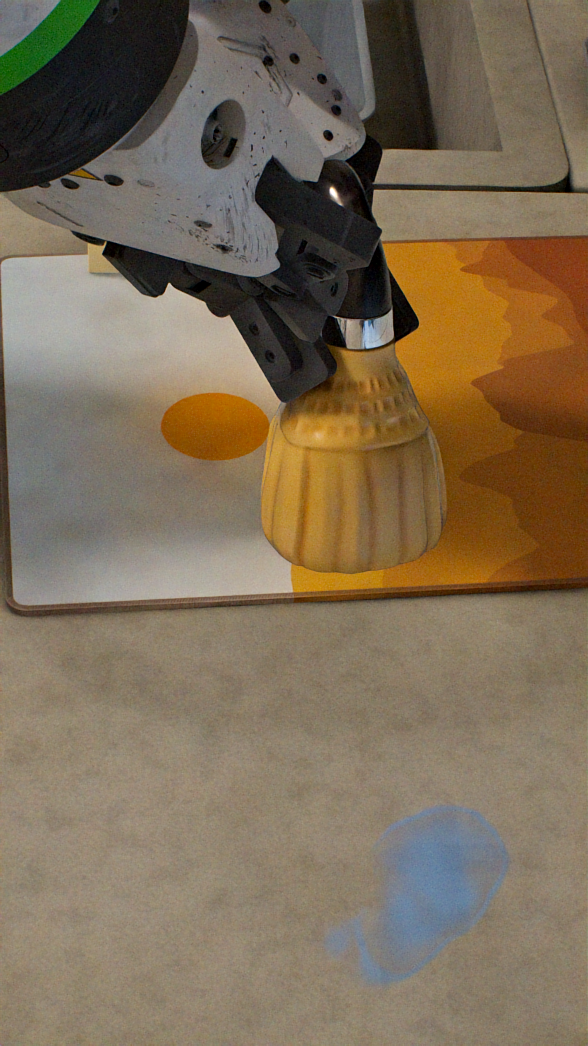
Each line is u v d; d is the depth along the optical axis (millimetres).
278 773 1227
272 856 1184
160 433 1423
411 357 1489
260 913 1156
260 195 727
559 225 1616
